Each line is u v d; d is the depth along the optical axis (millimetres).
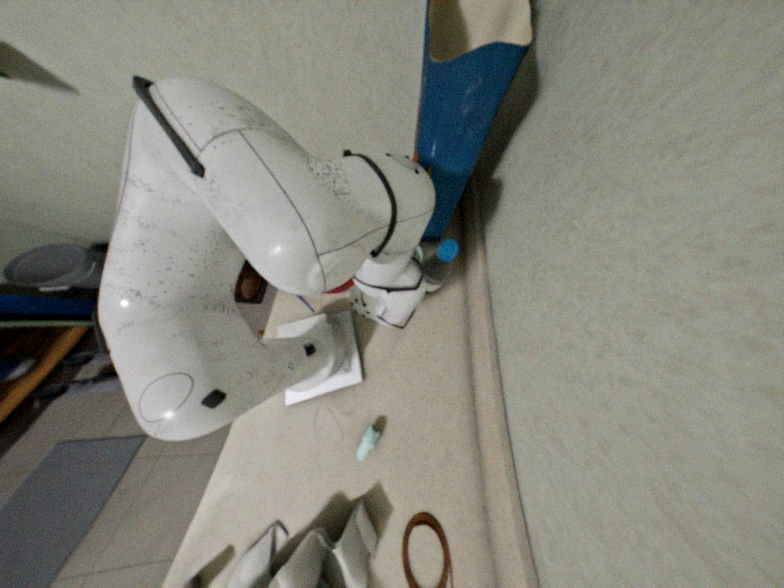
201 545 341
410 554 328
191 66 434
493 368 334
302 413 391
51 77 514
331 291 474
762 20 136
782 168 119
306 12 346
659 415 148
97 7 397
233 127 97
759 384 118
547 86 279
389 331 445
